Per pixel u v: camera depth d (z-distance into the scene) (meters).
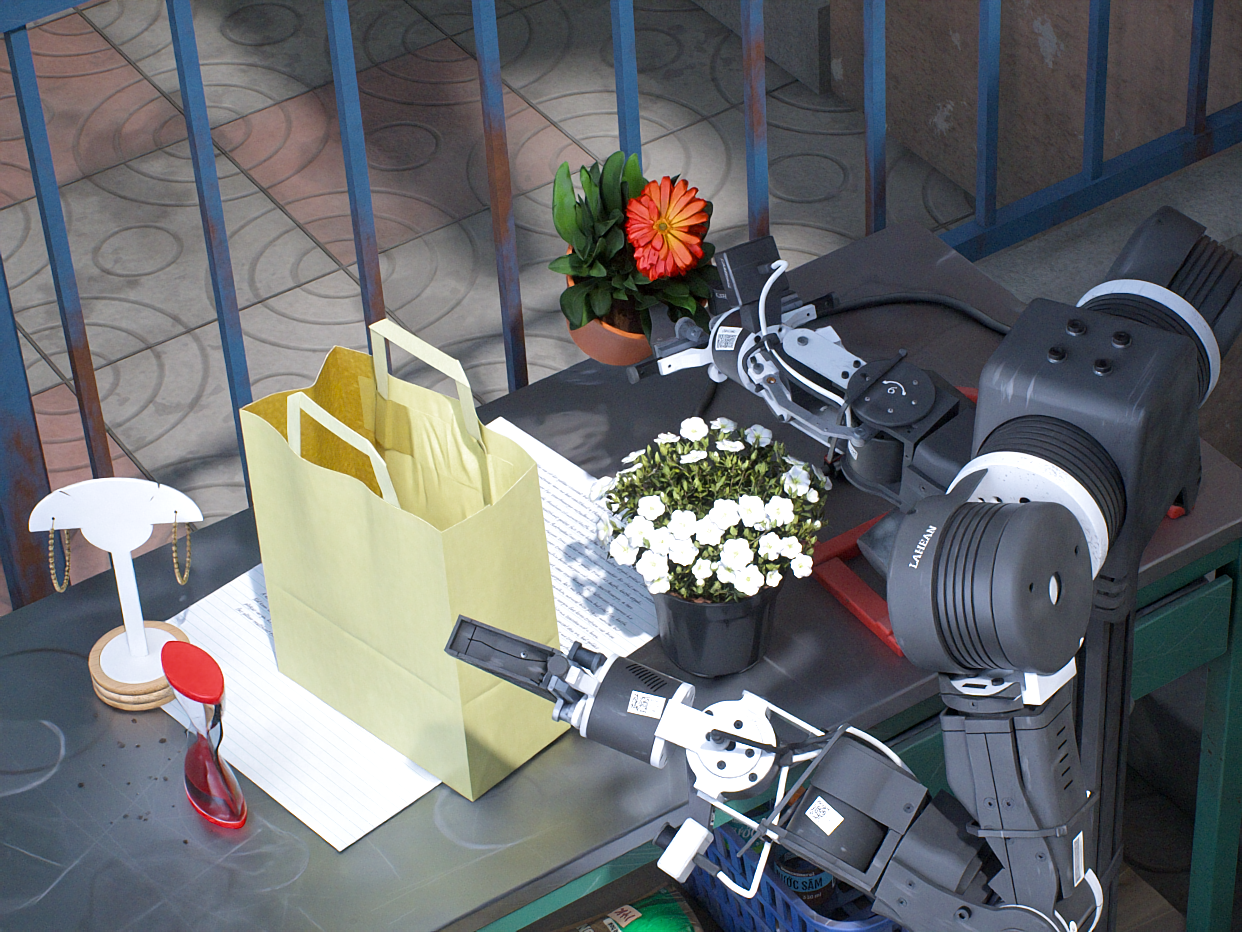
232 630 2.573
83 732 2.494
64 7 2.460
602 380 2.801
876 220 3.100
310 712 2.495
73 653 2.565
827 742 2.017
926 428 2.289
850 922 2.739
